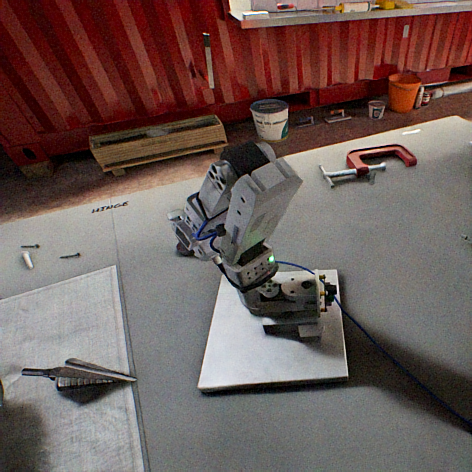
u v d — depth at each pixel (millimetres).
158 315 443
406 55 2851
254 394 373
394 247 554
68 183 2001
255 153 237
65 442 331
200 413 356
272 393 374
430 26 2760
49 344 406
